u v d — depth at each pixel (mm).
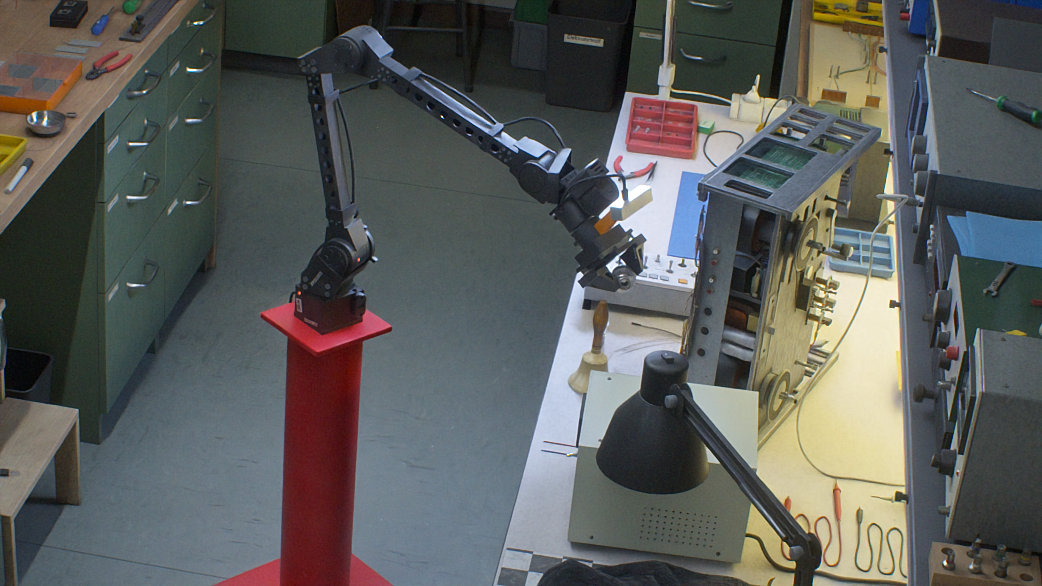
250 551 4290
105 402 4535
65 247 4361
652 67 6365
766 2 6212
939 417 2502
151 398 4788
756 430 3020
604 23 6393
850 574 3025
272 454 4628
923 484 2421
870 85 4751
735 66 6324
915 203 3041
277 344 5067
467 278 5468
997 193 2845
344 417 3816
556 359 3515
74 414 4251
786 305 3272
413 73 3480
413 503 4508
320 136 3614
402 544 4367
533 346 5176
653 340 3605
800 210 3097
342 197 3640
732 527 2978
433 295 5366
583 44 6441
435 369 5031
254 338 5083
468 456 4698
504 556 2988
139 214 4582
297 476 3872
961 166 2877
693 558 3028
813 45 4952
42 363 4473
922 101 3114
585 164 6188
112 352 4525
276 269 5415
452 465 4658
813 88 4696
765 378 3283
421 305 5312
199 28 4851
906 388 2631
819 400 3473
